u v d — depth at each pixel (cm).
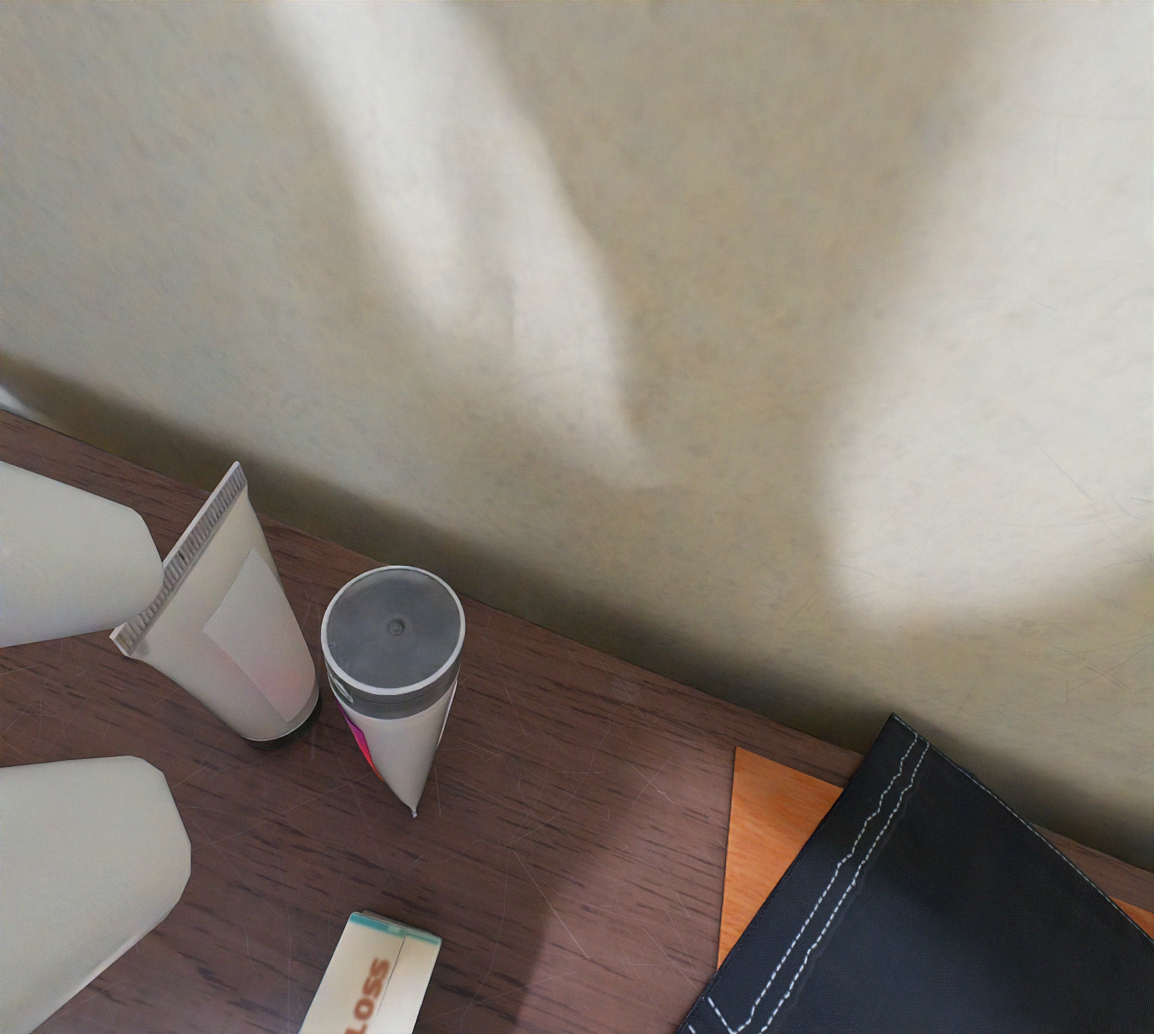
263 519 20.5
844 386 13.6
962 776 21.5
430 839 16.0
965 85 9.1
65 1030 12.2
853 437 14.5
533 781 17.6
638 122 10.8
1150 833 25.3
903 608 18.9
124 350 20.8
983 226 10.4
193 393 21.5
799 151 10.4
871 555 17.5
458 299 14.9
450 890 15.4
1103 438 12.7
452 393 17.6
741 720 20.6
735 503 17.5
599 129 11.0
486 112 11.4
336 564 20.2
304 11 11.0
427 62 11.0
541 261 13.4
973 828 20.1
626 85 10.4
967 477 14.4
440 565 26.0
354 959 10.3
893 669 21.7
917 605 18.6
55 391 24.4
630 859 17.0
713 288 12.7
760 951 16.1
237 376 20.0
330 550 20.5
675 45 9.8
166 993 12.9
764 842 18.1
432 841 15.9
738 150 10.6
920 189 10.3
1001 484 14.3
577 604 25.0
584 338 14.7
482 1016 14.0
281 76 12.0
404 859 15.5
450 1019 13.8
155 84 13.0
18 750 14.8
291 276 16.0
